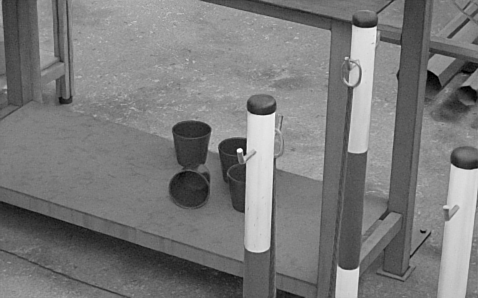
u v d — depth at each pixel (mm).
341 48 2744
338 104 2801
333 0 2758
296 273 3069
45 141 3577
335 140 2841
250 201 2028
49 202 3320
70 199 3327
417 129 3210
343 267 2446
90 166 3468
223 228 3226
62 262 3417
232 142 3424
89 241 3503
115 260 3430
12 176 3417
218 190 3377
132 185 3390
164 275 3376
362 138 2325
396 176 3268
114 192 3359
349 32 2721
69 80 4139
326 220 2935
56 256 3440
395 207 3305
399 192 3282
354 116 2306
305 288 3051
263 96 1965
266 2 2748
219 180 3419
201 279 3364
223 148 3411
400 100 3178
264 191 2018
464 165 1829
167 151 3543
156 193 3359
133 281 3351
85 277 3362
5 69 3986
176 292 3314
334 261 2388
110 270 3391
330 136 2843
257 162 1994
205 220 3255
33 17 3784
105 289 3319
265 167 1999
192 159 3452
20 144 3561
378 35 2310
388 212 3320
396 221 3275
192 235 3197
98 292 3308
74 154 3520
